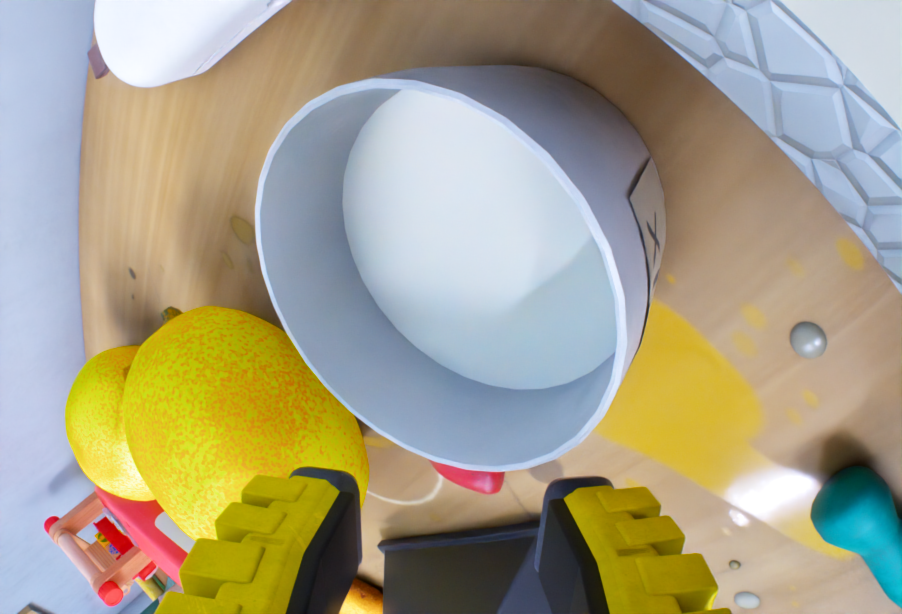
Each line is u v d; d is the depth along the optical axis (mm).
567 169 68
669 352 122
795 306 101
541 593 166
